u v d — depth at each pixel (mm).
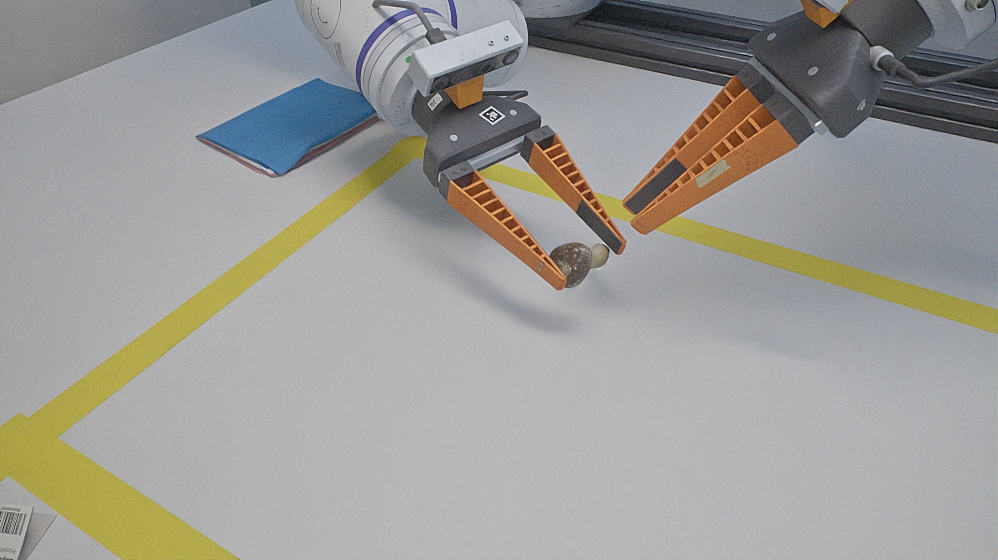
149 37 1031
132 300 528
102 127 757
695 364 479
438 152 485
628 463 414
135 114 783
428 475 406
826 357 485
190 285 543
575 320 514
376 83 520
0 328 503
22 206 631
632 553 368
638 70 895
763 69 427
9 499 391
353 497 394
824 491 399
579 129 761
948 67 826
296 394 455
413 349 489
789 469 411
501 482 403
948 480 406
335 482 402
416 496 395
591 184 669
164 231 601
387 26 515
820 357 485
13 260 567
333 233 600
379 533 376
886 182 676
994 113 724
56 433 428
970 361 483
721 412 445
